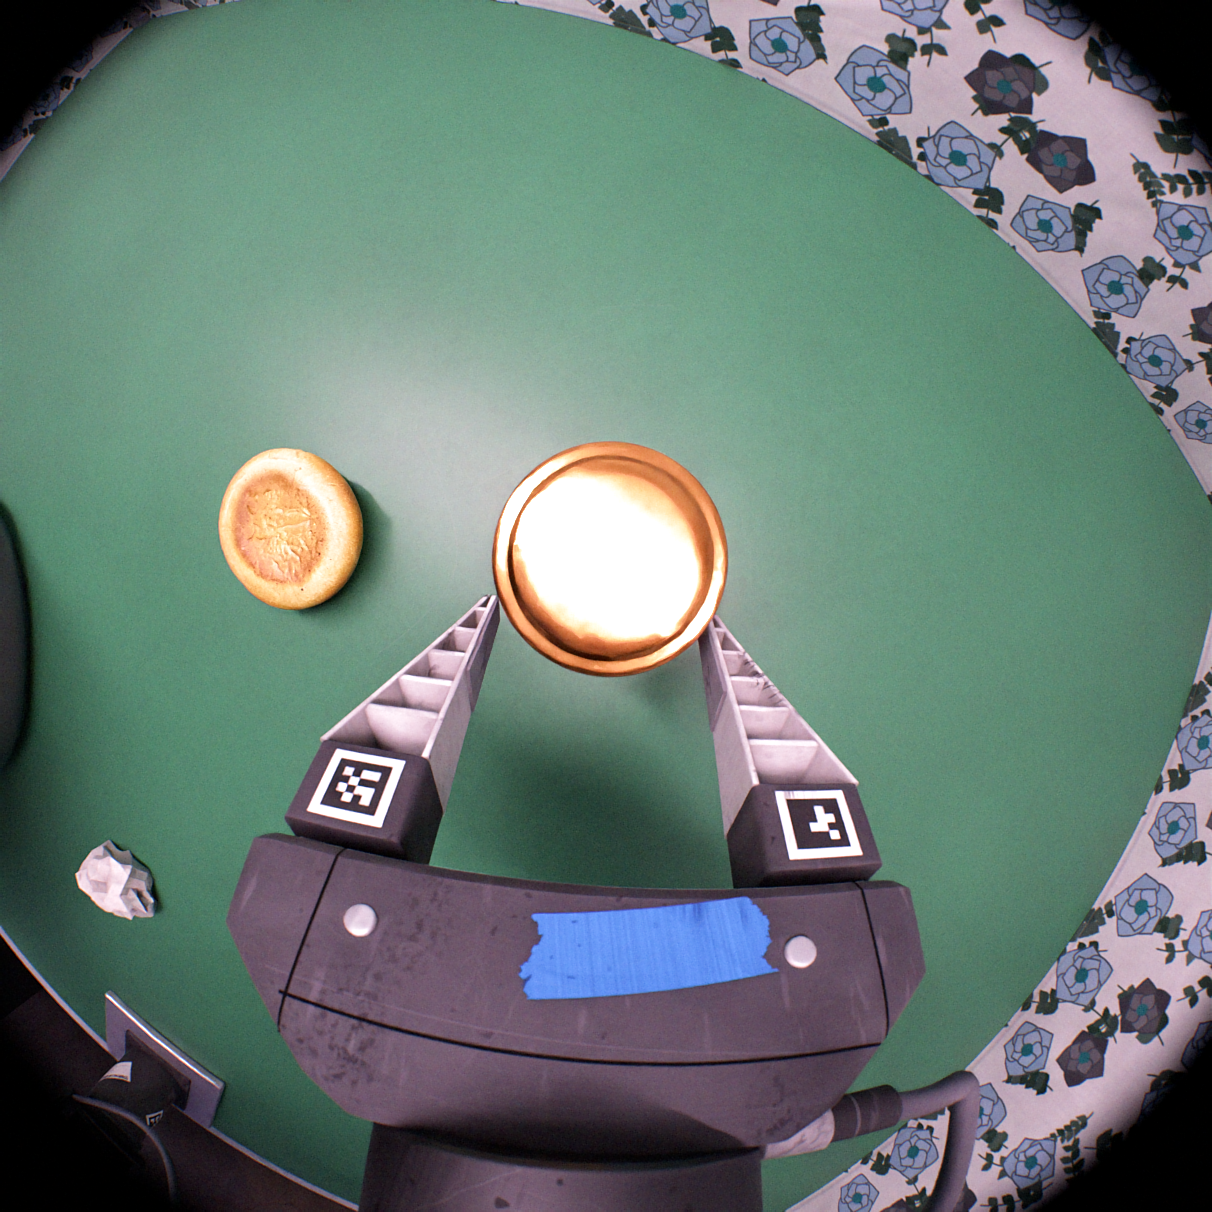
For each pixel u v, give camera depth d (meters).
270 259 0.227
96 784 0.225
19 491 0.220
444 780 0.118
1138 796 0.249
